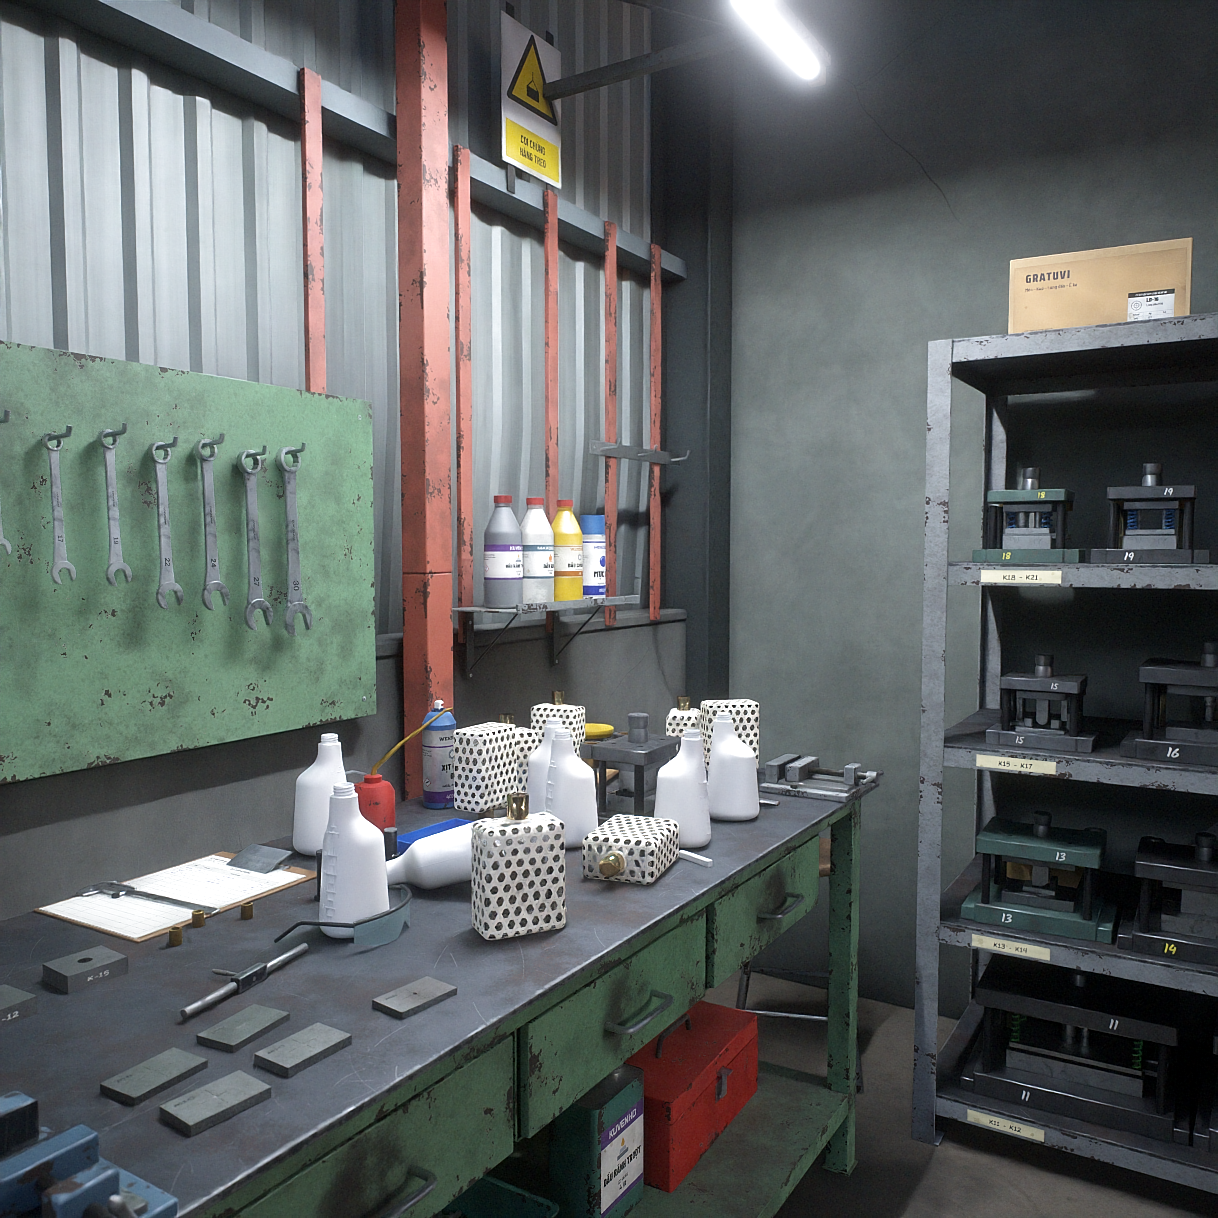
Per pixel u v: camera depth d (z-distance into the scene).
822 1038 2.846
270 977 1.206
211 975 1.211
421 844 1.499
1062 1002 2.235
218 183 1.888
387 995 1.139
